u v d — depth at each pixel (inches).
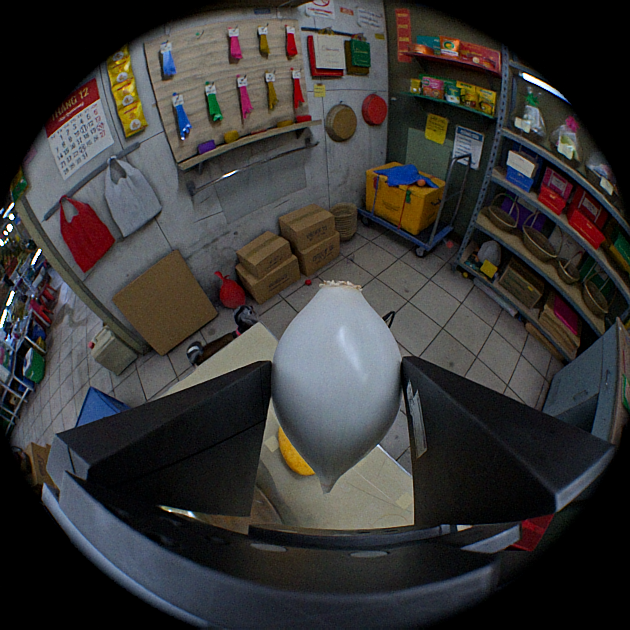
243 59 24.35
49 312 73.20
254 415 3.43
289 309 61.59
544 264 39.24
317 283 65.90
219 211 48.75
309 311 4.46
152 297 46.65
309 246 61.60
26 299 64.66
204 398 2.25
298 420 3.63
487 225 47.78
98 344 45.00
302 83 35.77
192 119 29.32
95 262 32.05
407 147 62.89
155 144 28.48
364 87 44.84
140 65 13.25
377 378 3.63
